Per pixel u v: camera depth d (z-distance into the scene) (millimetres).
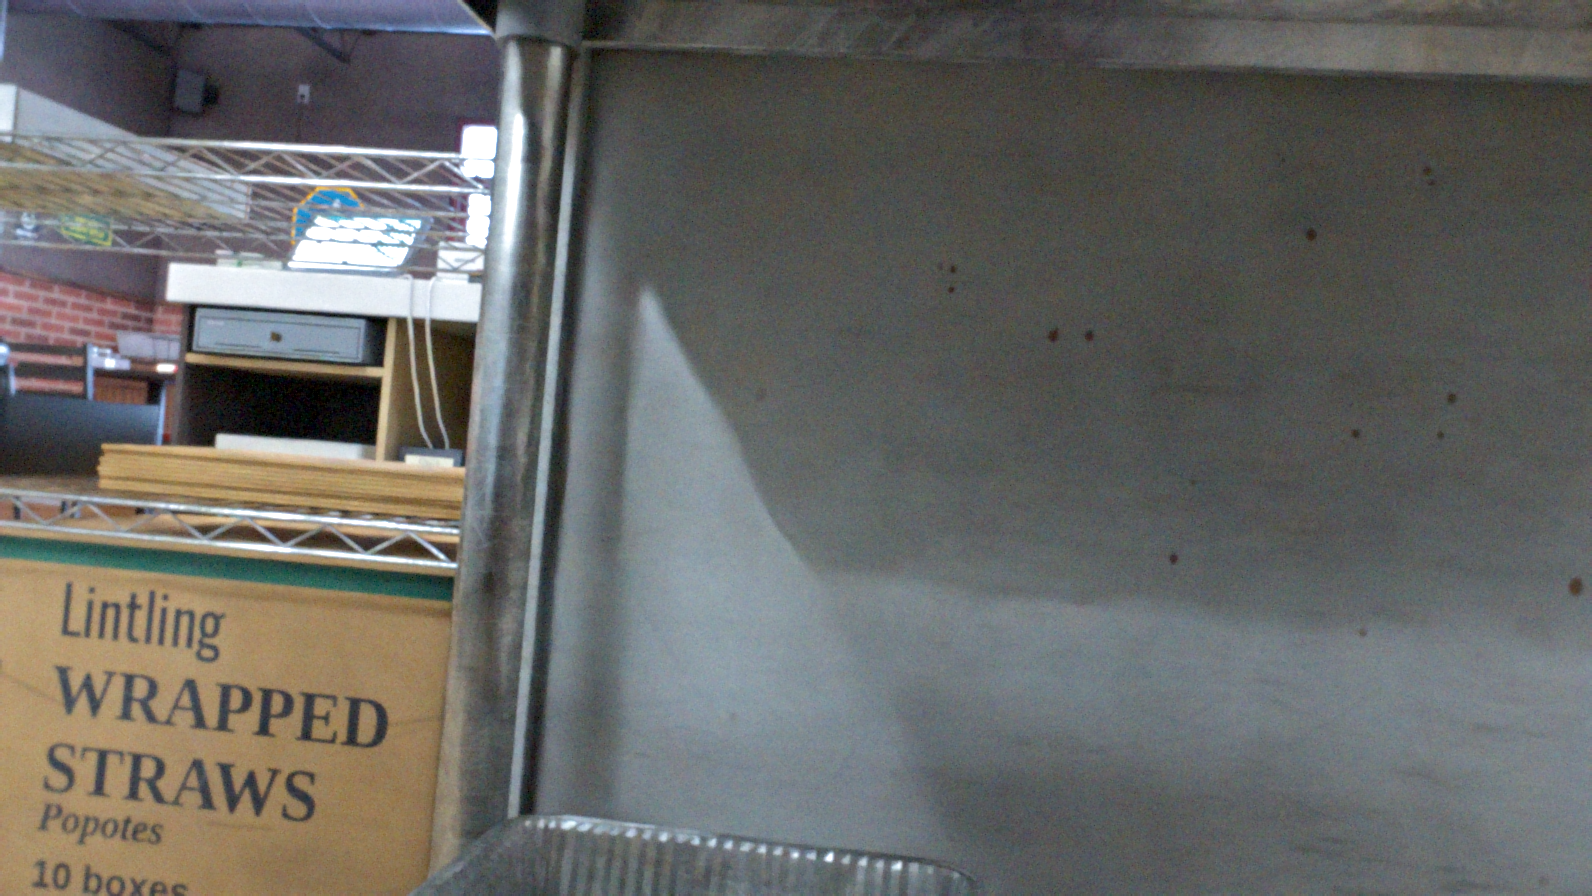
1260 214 690
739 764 716
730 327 725
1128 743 688
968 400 706
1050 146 706
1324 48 656
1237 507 686
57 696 973
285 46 7443
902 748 704
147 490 1043
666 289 731
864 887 603
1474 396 672
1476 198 675
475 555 636
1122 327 697
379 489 1016
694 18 700
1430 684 670
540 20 639
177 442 2664
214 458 1039
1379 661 673
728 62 731
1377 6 630
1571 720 660
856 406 714
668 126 734
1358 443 679
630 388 732
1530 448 667
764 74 728
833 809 708
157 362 6880
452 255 2883
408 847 933
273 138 7432
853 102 721
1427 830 667
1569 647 662
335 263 1369
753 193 727
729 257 727
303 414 3179
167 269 7489
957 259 710
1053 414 700
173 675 961
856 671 709
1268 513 683
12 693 978
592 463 733
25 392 4663
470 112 7281
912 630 706
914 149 715
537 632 725
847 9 689
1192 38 664
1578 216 669
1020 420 702
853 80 721
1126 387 695
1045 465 700
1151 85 700
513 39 645
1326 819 674
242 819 949
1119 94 702
